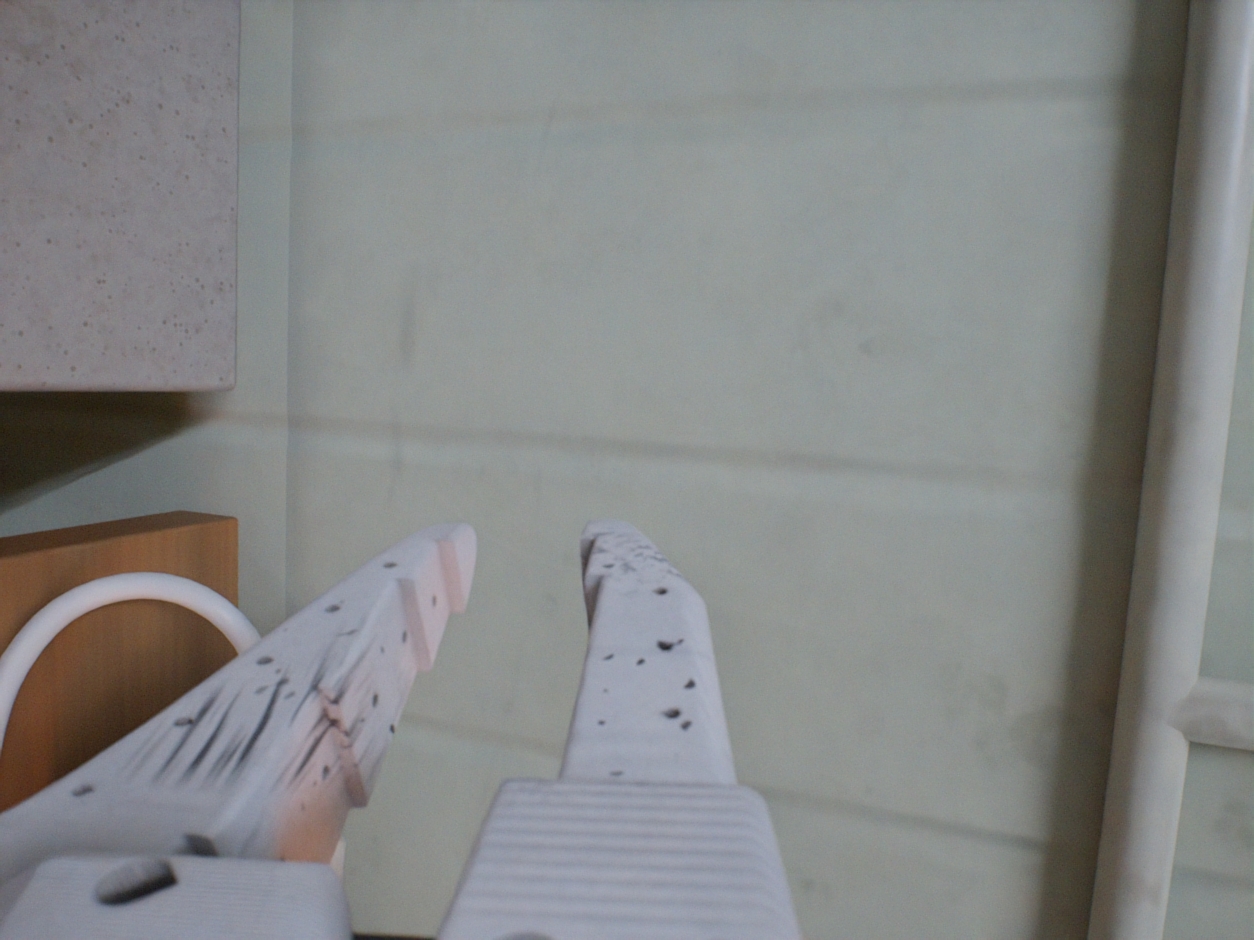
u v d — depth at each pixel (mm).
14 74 202
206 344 263
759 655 249
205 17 252
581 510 263
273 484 302
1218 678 202
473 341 271
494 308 268
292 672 87
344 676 87
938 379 226
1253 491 205
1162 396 198
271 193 292
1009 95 216
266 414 300
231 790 72
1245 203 188
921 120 223
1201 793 213
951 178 221
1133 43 205
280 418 299
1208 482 194
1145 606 202
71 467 334
